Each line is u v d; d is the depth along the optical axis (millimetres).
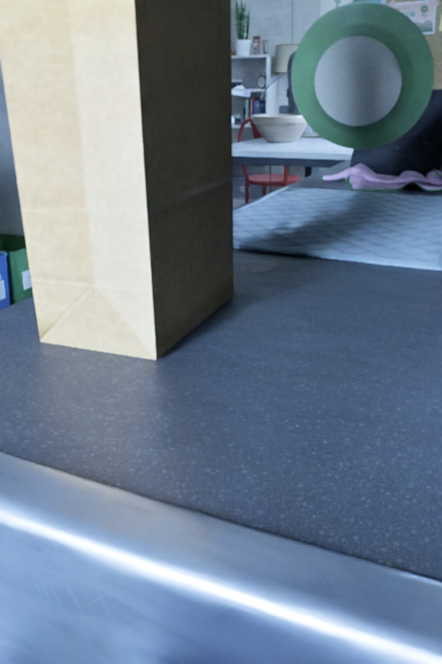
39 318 468
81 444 338
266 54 5254
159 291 432
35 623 295
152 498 287
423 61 814
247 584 238
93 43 379
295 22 5333
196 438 342
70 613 281
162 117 407
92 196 420
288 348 455
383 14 801
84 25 378
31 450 333
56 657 294
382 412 364
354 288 585
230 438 341
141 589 257
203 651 251
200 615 246
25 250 2772
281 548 253
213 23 459
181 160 440
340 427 350
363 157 1306
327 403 376
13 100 407
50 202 429
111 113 390
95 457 326
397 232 784
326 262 672
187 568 248
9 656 312
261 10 5421
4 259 2669
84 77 391
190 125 447
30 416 367
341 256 676
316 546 255
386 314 518
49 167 420
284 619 229
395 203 971
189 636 252
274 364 430
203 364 432
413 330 484
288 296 567
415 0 1948
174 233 442
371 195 1035
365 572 239
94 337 457
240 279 618
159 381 409
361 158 1309
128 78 375
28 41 390
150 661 266
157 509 278
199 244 485
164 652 261
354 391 390
